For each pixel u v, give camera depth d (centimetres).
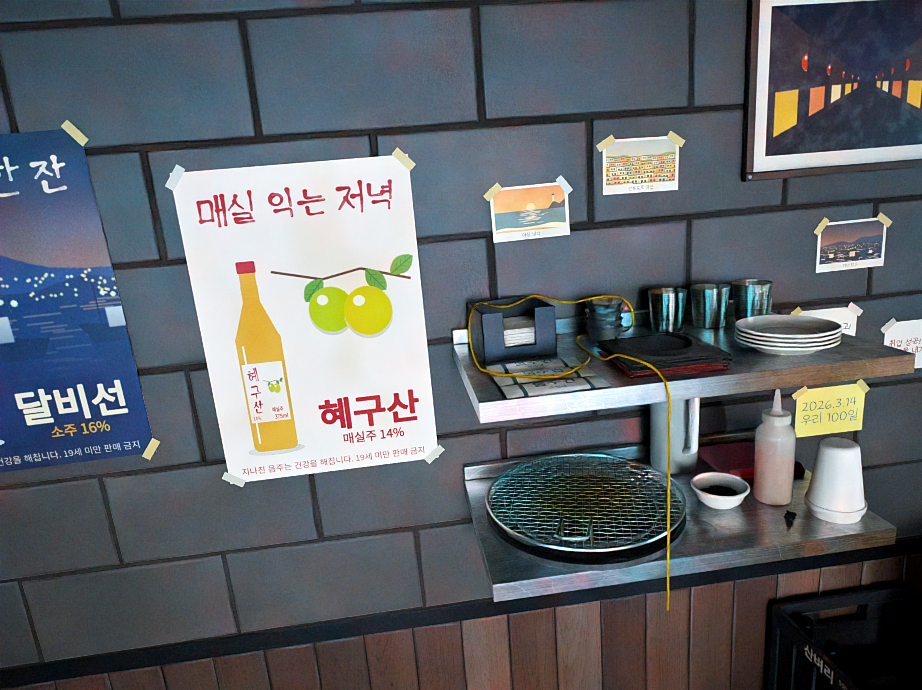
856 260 124.9
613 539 94.6
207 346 113.7
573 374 90.3
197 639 128.6
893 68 115.6
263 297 112.7
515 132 111.2
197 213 107.9
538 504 105.9
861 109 116.8
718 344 103.0
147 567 122.9
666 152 115.1
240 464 119.9
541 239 116.5
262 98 104.9
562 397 84.7
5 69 99.5
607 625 139.4
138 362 113.2
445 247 114.7
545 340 104.3
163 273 109.9
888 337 130.0
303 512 124.2
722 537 97.8
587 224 117.2
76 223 106.0
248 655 130.4
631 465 118.7
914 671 138.2
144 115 103.5
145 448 116.9
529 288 118.4
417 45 105.8
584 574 92.0
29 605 121.9
